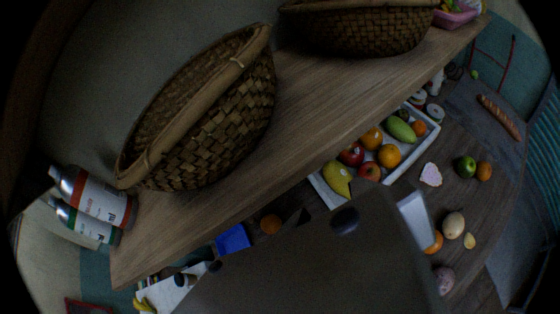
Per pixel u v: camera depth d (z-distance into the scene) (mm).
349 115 129
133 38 131
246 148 133
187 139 82
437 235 274
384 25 99
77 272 516
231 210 130
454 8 143
